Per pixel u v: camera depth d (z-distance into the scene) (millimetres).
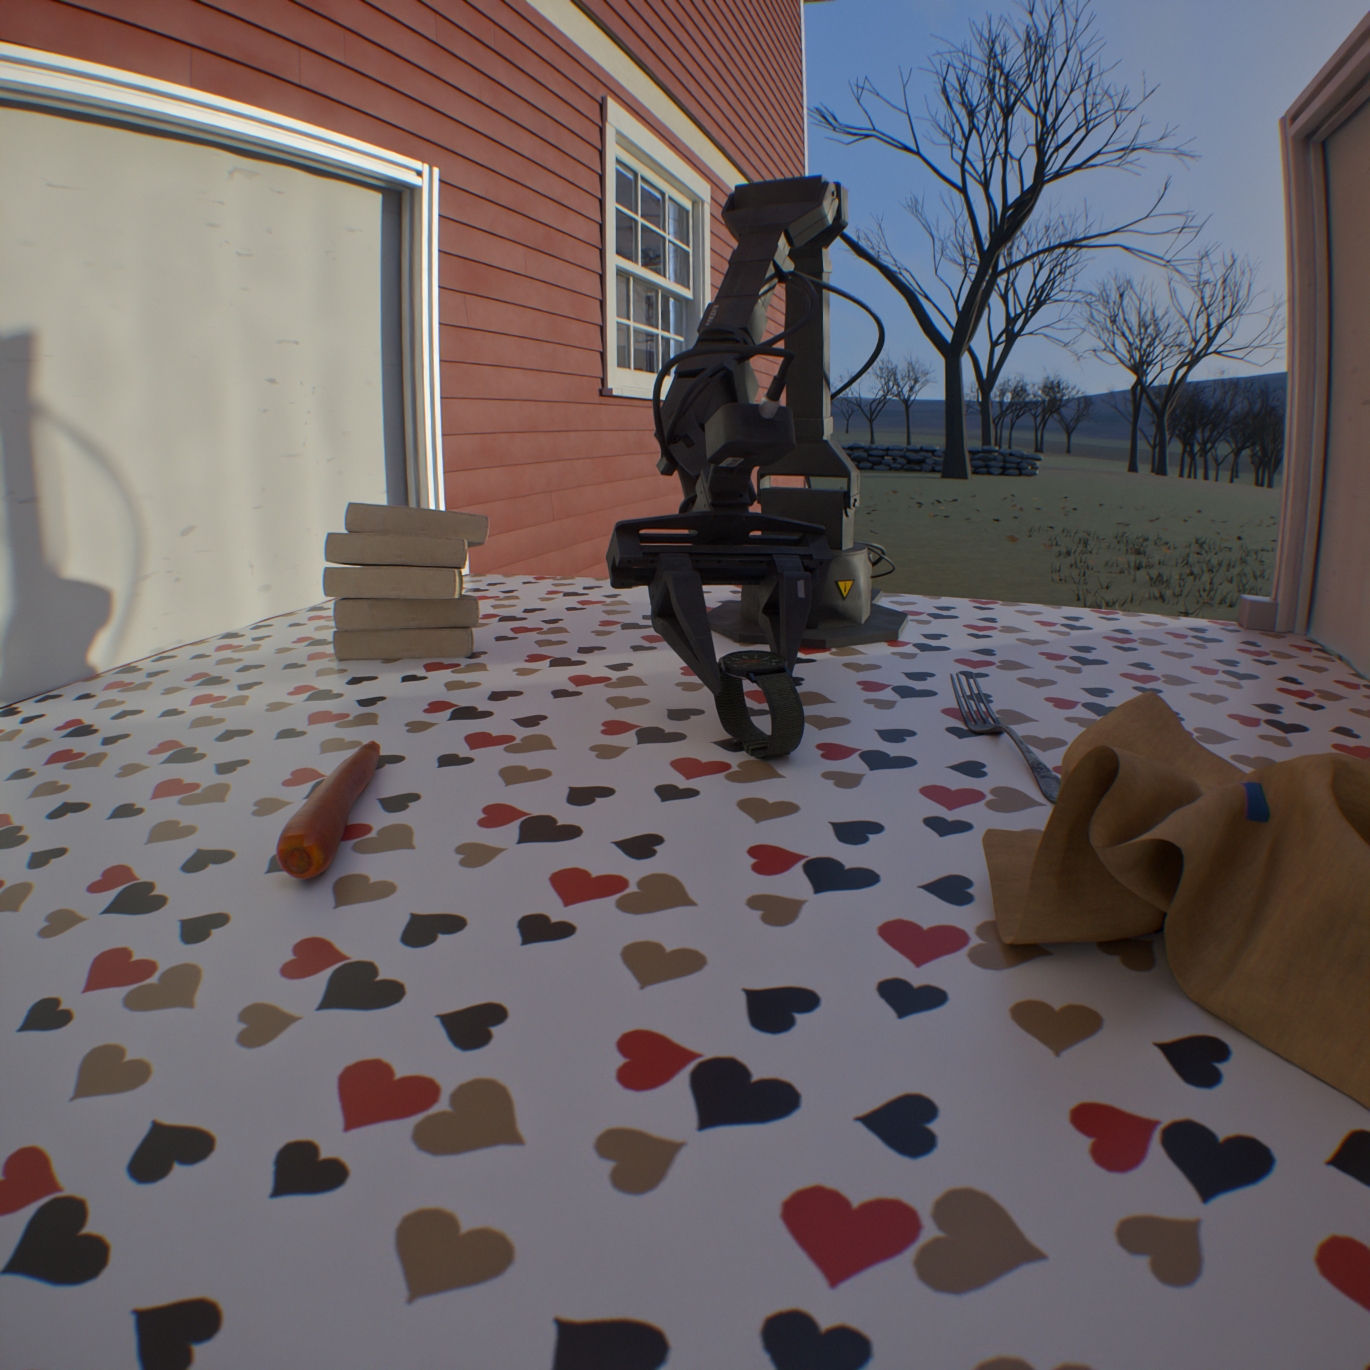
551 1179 214
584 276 2849
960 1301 170
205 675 731
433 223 1098
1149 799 288
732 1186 213
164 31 1034
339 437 1062
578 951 328
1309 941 236
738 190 719
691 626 525
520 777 500
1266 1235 172
